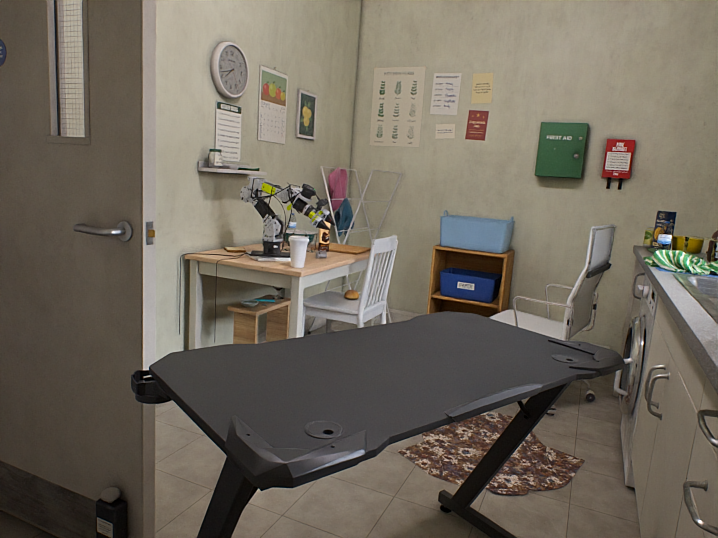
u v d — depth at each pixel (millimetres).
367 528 1815
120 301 1409
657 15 3350
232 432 866
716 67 3262
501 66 3768
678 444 1294
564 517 1956
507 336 1584
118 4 1279
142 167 1316
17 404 1651
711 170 3342
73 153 1407
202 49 2624
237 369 1169
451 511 1943
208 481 2021
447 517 1907
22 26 1422
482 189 3935
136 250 1361
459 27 3849
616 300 3664
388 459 2274
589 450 2482
